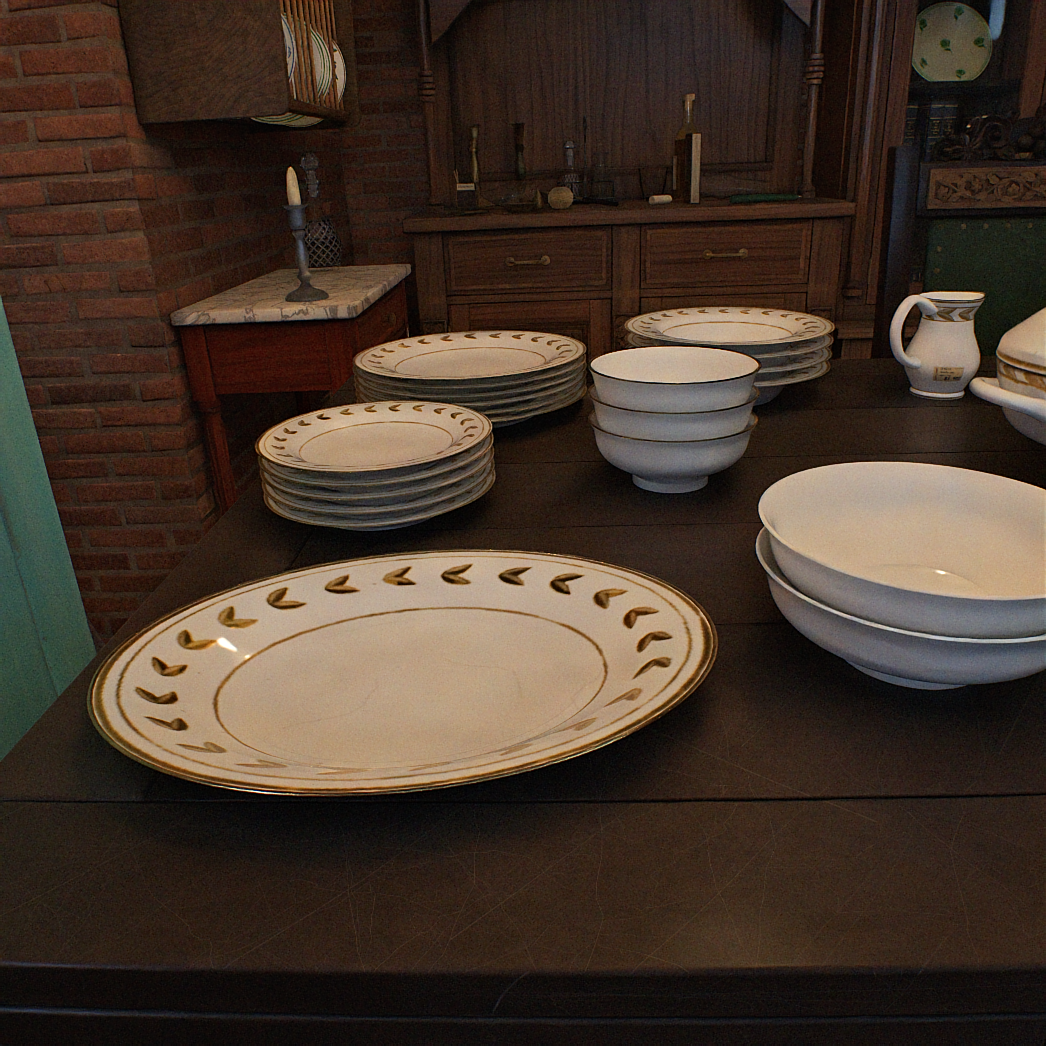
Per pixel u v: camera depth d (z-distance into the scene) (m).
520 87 2.386
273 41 1.207
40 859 0.338
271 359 1.382
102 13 1.153
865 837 0.331
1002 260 1.094
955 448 0.752
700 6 2.287
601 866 0.324
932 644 0.365
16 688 0.572
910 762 0.371
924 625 0.369
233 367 1.390
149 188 1.294
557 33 2.328
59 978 0.294
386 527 0.634
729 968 0.280
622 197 2.492
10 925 0.307
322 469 0.584
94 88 1.190
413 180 2.532
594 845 0.334
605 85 2.375
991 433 0.787
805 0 2.074
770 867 0.319
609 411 0.648
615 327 2.175
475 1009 0.290
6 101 1.202
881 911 0.298
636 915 0.302
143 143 1.281
